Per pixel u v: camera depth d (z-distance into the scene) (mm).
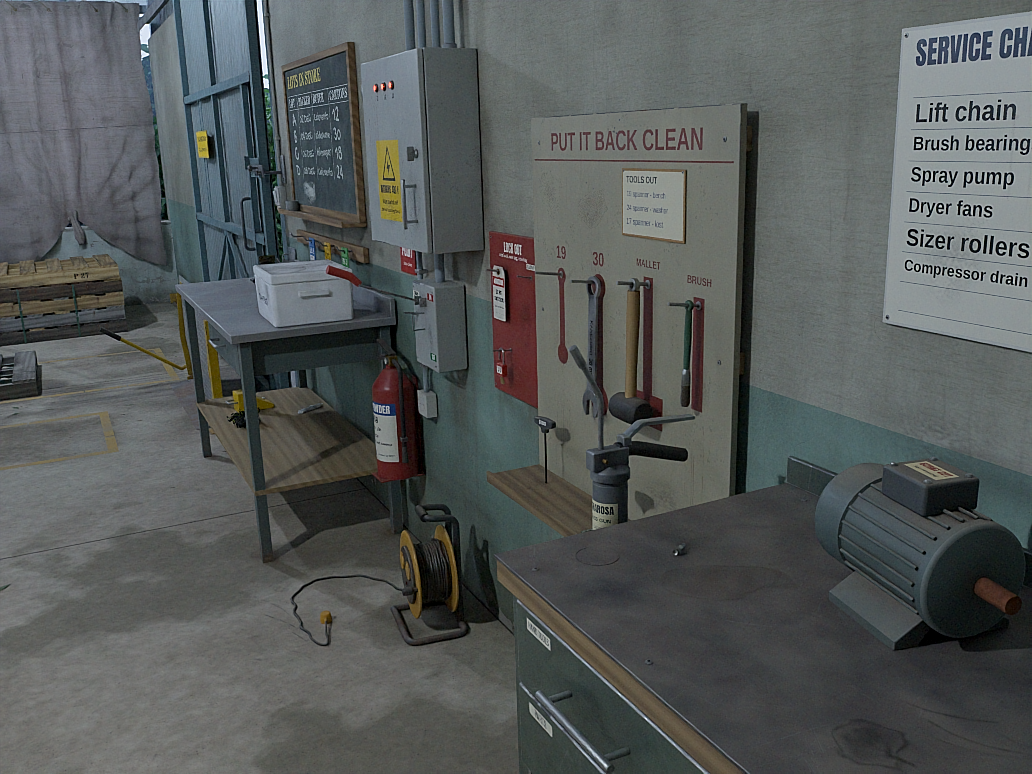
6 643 2941
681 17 1764
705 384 1798
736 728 975
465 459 3083
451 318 2875
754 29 1594
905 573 1100
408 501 3695
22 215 8728
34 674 2761
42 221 8805
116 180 9006
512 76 2407
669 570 1338
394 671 2734
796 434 1647
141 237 9259
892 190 1374
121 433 5128
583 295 2165
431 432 3341
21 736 2463
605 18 1992
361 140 3582
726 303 1707
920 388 1390
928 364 1371
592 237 2093
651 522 1507
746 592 1266
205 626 3021
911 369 1400
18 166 8617
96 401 5807
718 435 1784
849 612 1195
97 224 9063
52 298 8125
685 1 1747
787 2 1516
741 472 1800
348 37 3549
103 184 8964
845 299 1499
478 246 2695
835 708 1003
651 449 1551
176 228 9062
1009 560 1080
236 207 5830
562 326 2275
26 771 2321
